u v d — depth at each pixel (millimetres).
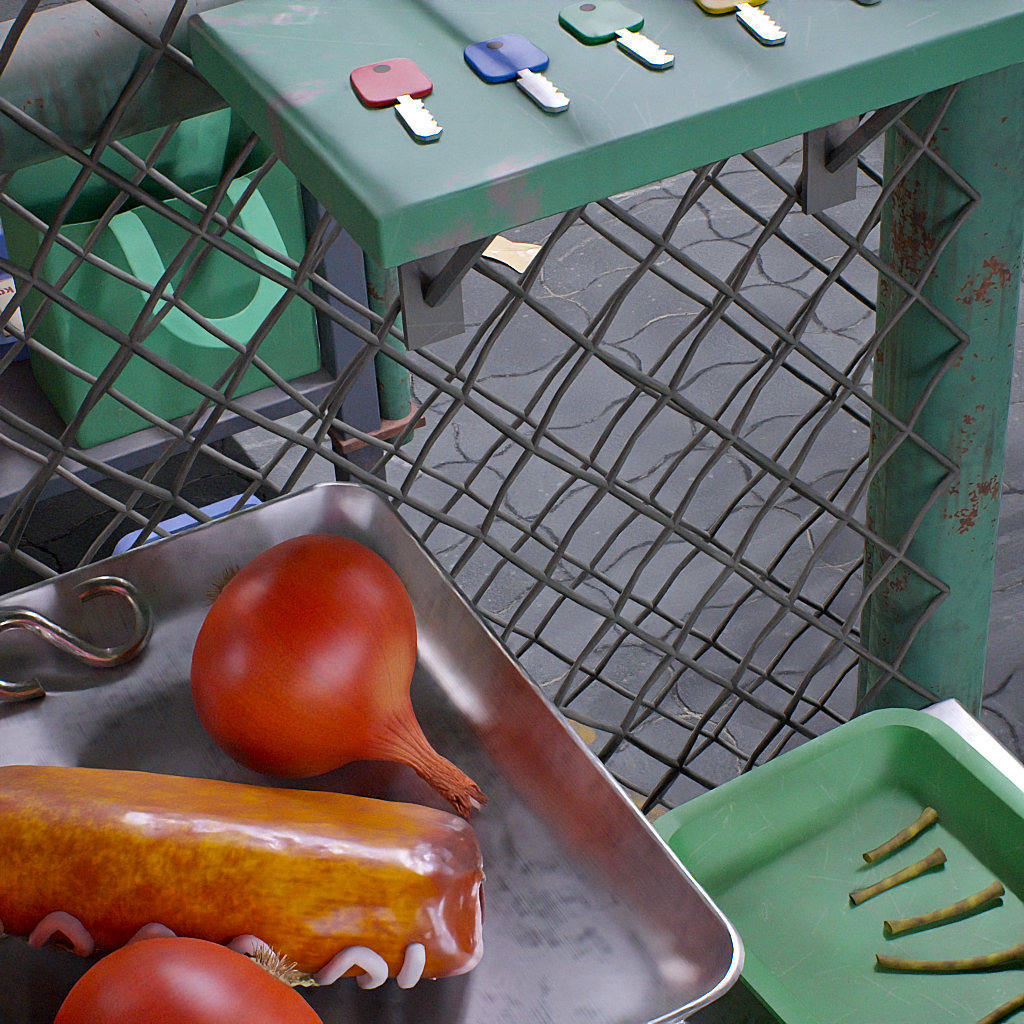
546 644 1296
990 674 2299
